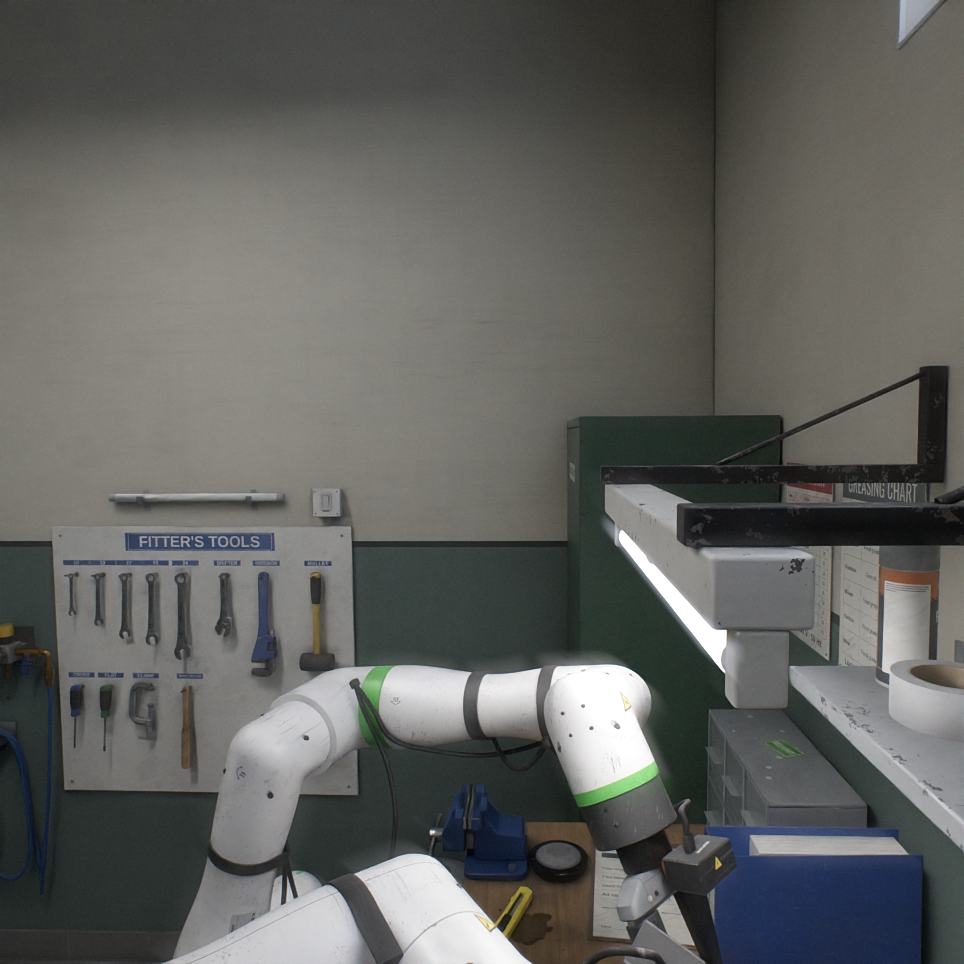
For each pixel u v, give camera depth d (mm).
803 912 974
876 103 1133
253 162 2211
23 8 2215
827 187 1325
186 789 2331
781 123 1567
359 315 2226
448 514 2252
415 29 2163
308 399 2250
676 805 821
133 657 2311
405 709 1009
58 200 2248
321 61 2182
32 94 2230
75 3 2206
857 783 1215
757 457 1583
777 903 974
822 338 1357
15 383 2292
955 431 927
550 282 2192
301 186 2209
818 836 1036
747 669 406
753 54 1760
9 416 2299
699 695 1622
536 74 2155
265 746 891
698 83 2134
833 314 1305
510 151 2173
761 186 1710
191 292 2246
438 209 2194
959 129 914
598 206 2171
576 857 1445
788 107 1523
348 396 2244
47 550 2322
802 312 1458
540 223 2182
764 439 1579
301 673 2287
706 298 2173
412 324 2220
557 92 2155
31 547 2324
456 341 2217
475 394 2225
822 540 427
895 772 652
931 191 978
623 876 1420
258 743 891
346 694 1044
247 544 2268
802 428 961
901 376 1063
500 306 2204
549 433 2221
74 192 2244
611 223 2172
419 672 1046
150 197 2233
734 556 403
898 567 822
